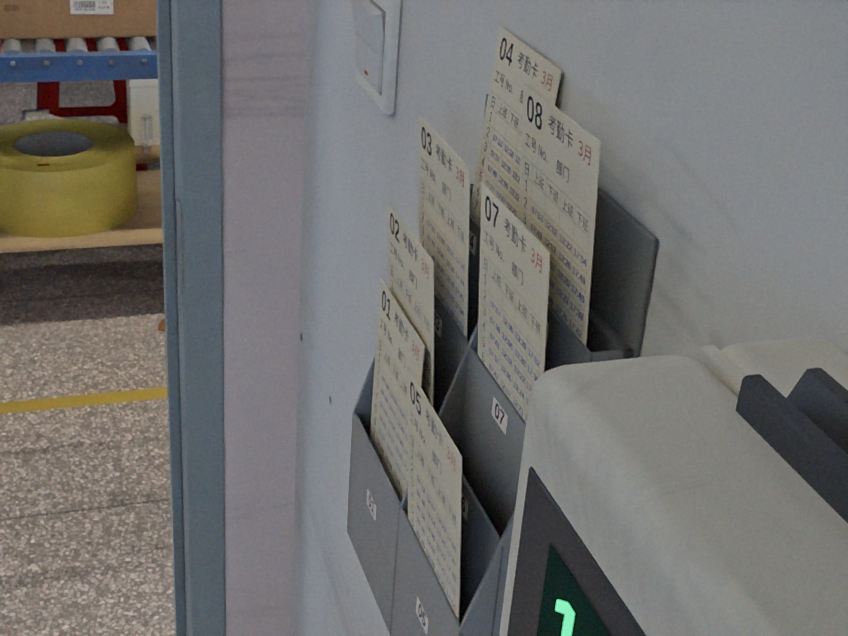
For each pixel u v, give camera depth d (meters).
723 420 0.356
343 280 1.081
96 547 2.423
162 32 1.147
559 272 0.570
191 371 1.262
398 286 0.705
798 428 0.333
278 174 1.199
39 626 2.212
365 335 1.022
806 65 0.420
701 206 0.494
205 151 1.159
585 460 0.346
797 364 0.390
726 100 0.470
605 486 0.335
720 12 0.469
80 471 2.649
